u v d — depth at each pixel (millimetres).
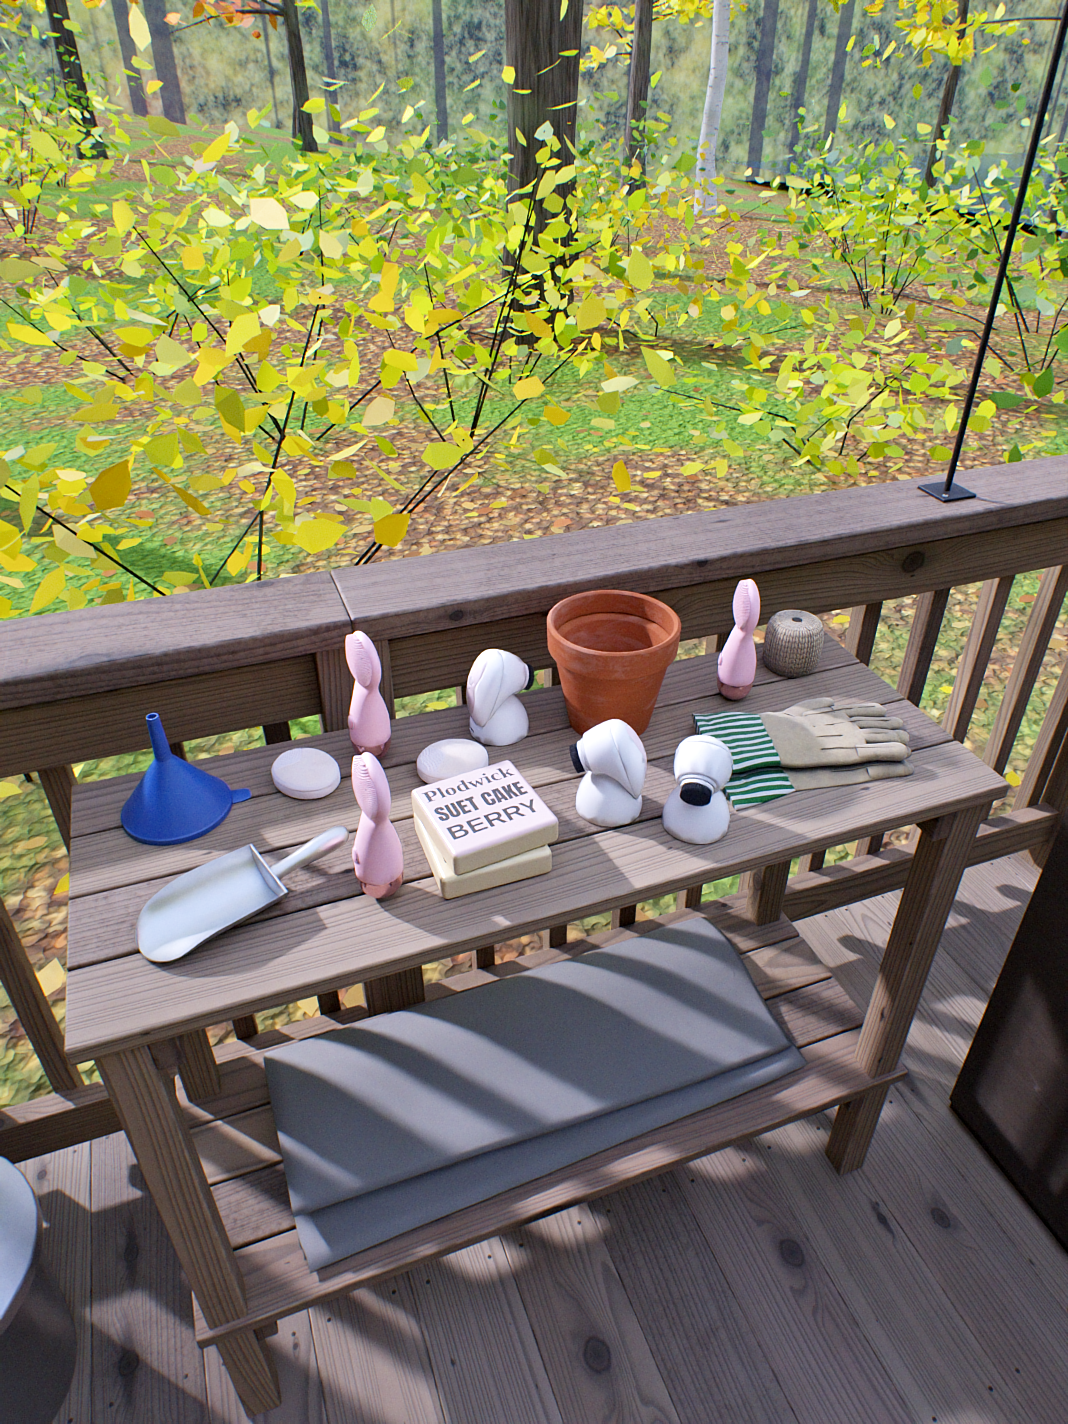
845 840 1051
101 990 860
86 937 910
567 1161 1288
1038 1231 1488
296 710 1228
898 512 1396
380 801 862
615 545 1298
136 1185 1536
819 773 1111
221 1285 1088
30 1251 1150
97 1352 1342
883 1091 1443
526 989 1484
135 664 1063
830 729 1151
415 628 1167
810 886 1854
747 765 1098
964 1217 1505
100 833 1028
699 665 1312
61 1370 1272
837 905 1920
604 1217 1500
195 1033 1300
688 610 1374
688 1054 1407
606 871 987
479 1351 1346
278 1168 1290
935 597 1600
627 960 1535
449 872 942
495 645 1285
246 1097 1375
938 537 1404
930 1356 1346
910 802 1080
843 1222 1497
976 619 1704
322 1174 1221
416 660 1253
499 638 1282
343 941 908
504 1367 1330
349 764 1129
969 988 1868
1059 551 1593
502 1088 1337
